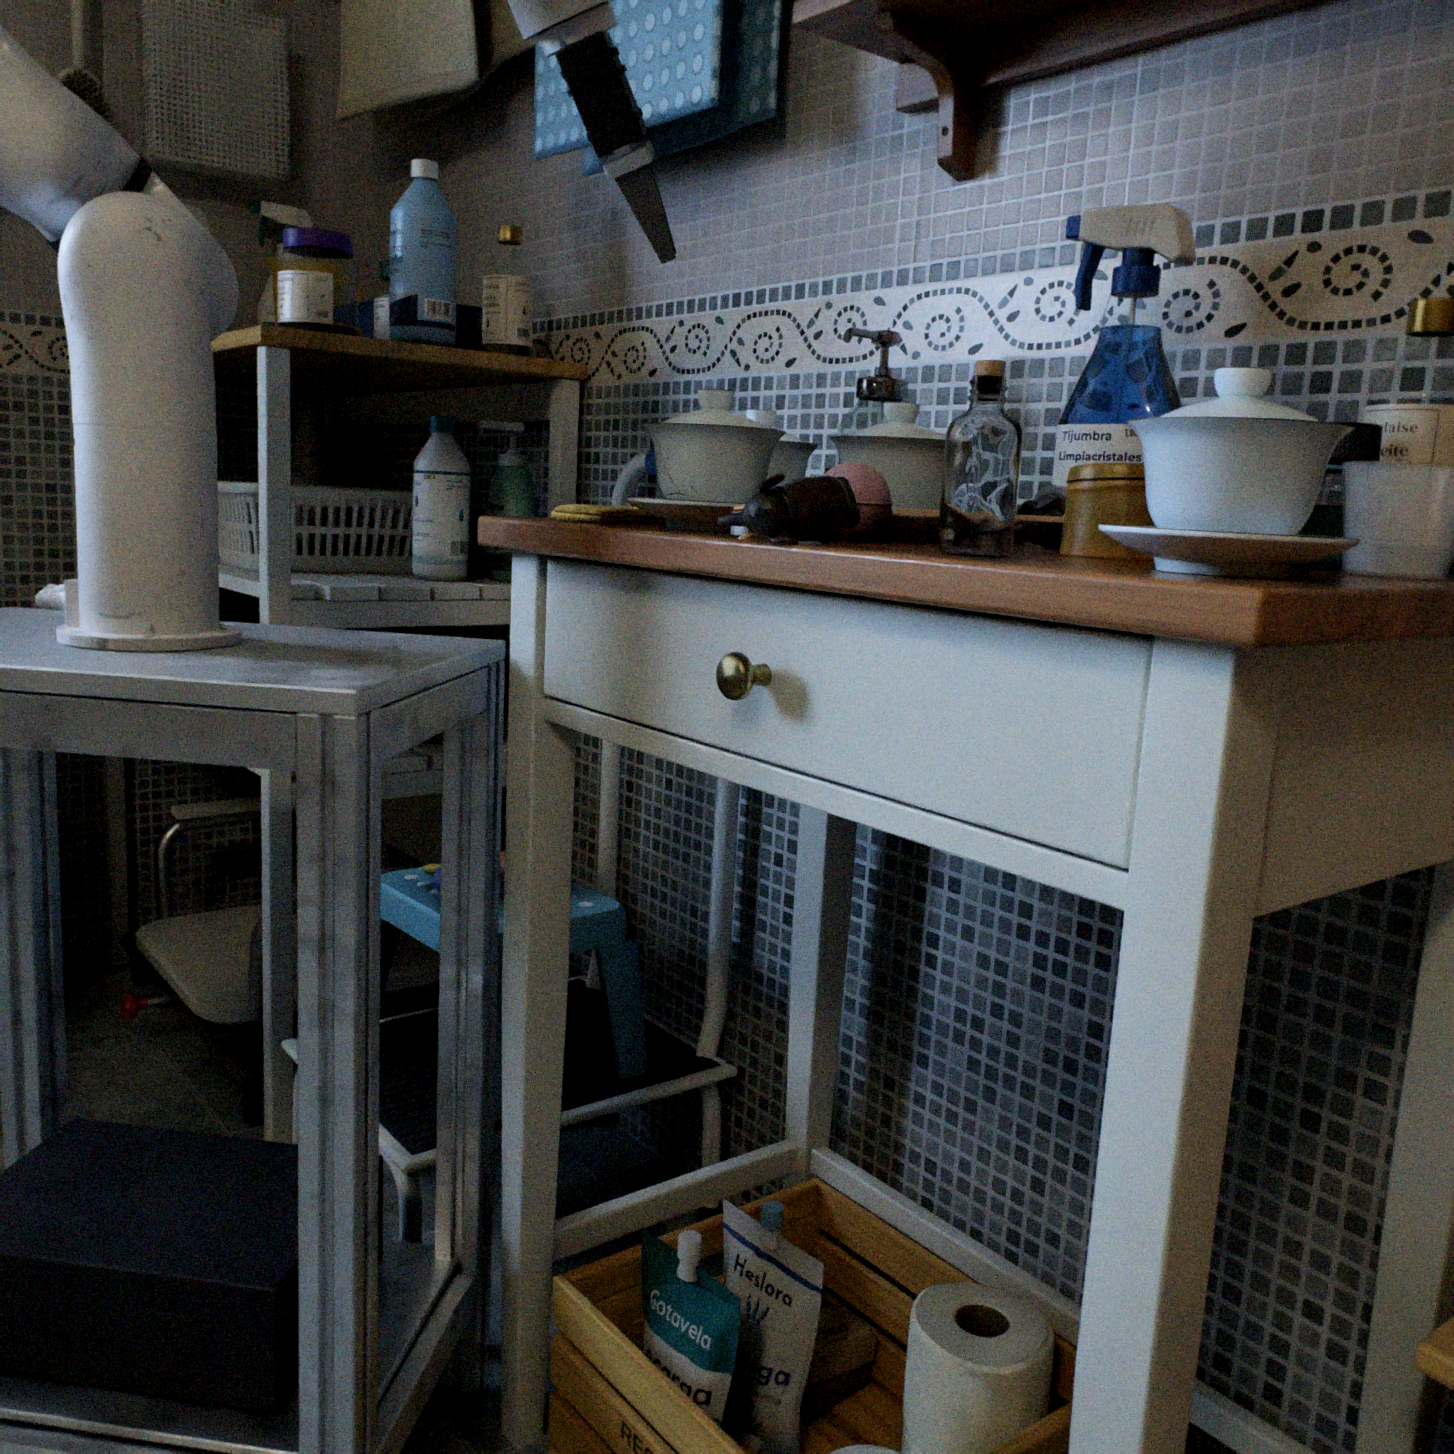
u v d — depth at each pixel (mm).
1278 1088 962
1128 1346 600
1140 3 975
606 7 902
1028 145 1084
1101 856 601
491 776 1067
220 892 2282
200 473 923
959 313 1154
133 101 1991
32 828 1128
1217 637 520
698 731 843
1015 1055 1159
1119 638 586
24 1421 932
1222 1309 1011
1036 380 1093
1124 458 907
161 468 900
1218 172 952
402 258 1507
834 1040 1279
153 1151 1098
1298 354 913
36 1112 1170
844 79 1248
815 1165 1284
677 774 1542
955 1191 1228
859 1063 1322
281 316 1457
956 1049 1215
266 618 1441
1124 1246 598
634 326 1552
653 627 876
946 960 1218
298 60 2129
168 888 2027
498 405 1767
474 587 1591
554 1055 1070
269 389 1398
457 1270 1145
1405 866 686
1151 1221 586
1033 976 1137
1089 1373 619
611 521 953
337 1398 868
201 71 1958
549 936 1046
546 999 1055
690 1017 1553
